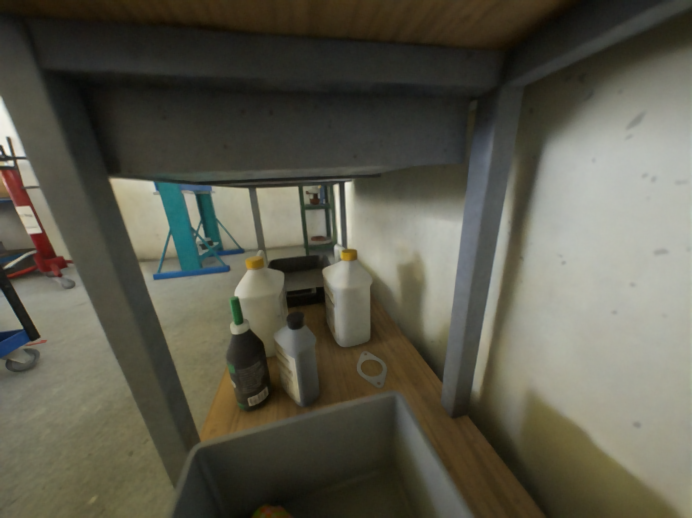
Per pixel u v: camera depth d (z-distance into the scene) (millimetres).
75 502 493
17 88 197
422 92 291
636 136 244
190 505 256
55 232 2189
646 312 250
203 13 196
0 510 487
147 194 2254
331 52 238
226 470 306
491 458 395
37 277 2060
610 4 186
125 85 233
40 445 615
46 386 814
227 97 261
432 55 259
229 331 1085
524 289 386
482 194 328
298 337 460
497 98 289
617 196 263
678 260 225
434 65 262
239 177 492
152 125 254
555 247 333
